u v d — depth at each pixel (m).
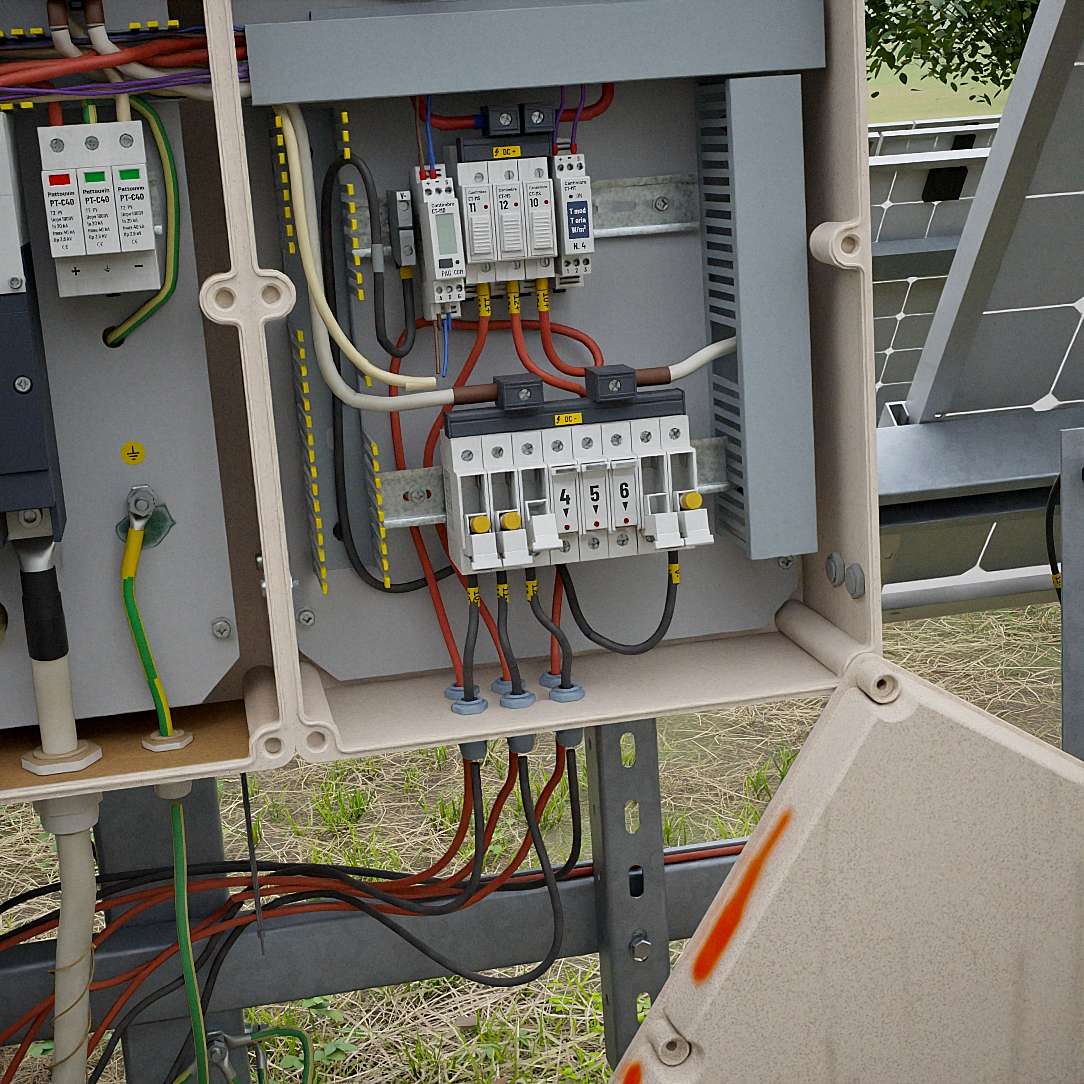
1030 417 1.991
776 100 1.057
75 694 1.071
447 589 1.163
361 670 1.162
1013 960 1.116
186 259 1.032
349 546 1.130
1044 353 1.987
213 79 0.954
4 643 1.056
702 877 1.350
